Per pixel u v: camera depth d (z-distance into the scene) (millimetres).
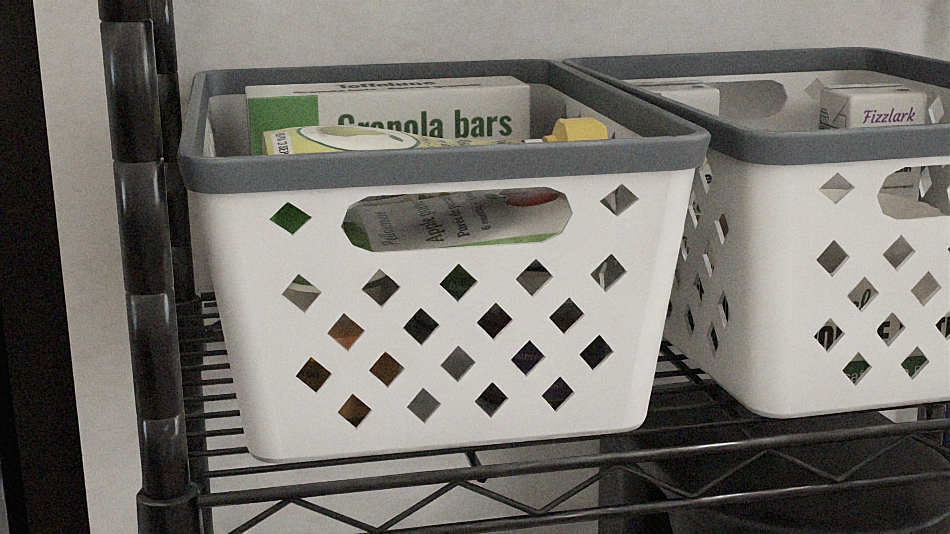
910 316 550
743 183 521
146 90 447
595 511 531
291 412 508
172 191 717
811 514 606
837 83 795
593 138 545
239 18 732
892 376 560
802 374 548
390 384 513
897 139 510
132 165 452
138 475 794
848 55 793
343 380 507
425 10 753
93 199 742
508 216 535
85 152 734
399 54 757
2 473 840
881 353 554
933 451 676
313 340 497
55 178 734
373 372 526
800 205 515
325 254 484
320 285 489
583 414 535
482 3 759
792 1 801
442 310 503
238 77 718
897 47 825
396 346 506
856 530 592
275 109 658
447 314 504
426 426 523
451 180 479
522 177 485
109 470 789
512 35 768
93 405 776
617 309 519
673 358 640
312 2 738
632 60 760
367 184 473
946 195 709
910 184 705
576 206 497
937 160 522
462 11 758
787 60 784
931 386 568
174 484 489
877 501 618
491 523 522
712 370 599
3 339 877
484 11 761
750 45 803
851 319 543
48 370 804
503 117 686
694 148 495
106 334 765
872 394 562
